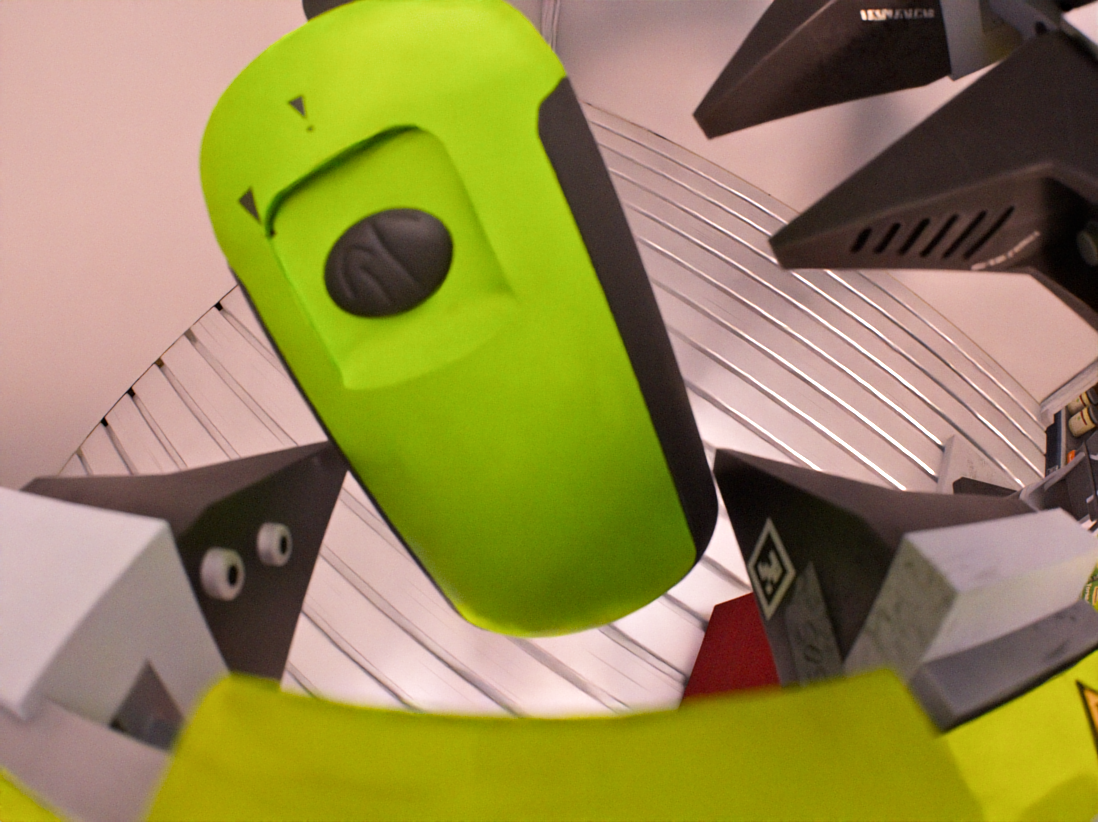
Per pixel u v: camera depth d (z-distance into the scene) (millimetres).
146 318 416
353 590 381
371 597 391
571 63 703
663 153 697
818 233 63
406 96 52
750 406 501
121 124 274
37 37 152
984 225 50
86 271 321
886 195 55
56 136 223
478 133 57
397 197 60
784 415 500
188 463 409
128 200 326
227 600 53
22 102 175
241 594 57
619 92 700
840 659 56
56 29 163
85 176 271
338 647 360
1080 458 276
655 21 572
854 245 65
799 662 66
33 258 260
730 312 557
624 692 365
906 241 61
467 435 71
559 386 70
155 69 270
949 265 61
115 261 347
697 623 407
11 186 206
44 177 233
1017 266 56
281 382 461
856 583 56
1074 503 287
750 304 569
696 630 393
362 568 390
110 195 305
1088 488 265
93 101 236
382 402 69
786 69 75
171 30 257
